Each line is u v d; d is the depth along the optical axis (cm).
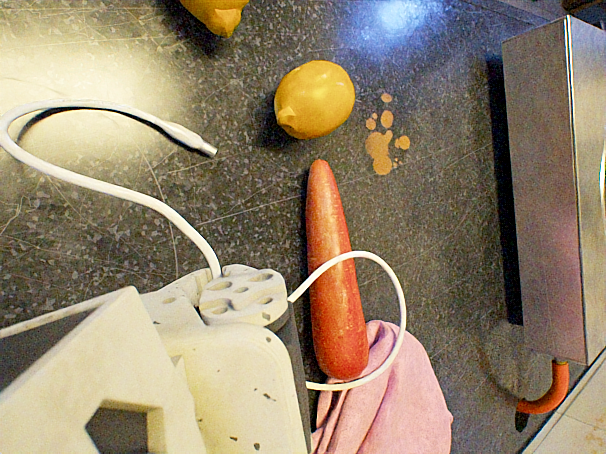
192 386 6.4
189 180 21.1
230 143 22.6
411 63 33.3
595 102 38.8
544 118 37.2
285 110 21.0
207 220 21.7
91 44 18.1
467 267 39.1
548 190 38.1
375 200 30.5
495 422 42.9
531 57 37.2
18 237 16.4
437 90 35.7
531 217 39.9
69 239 17.6
